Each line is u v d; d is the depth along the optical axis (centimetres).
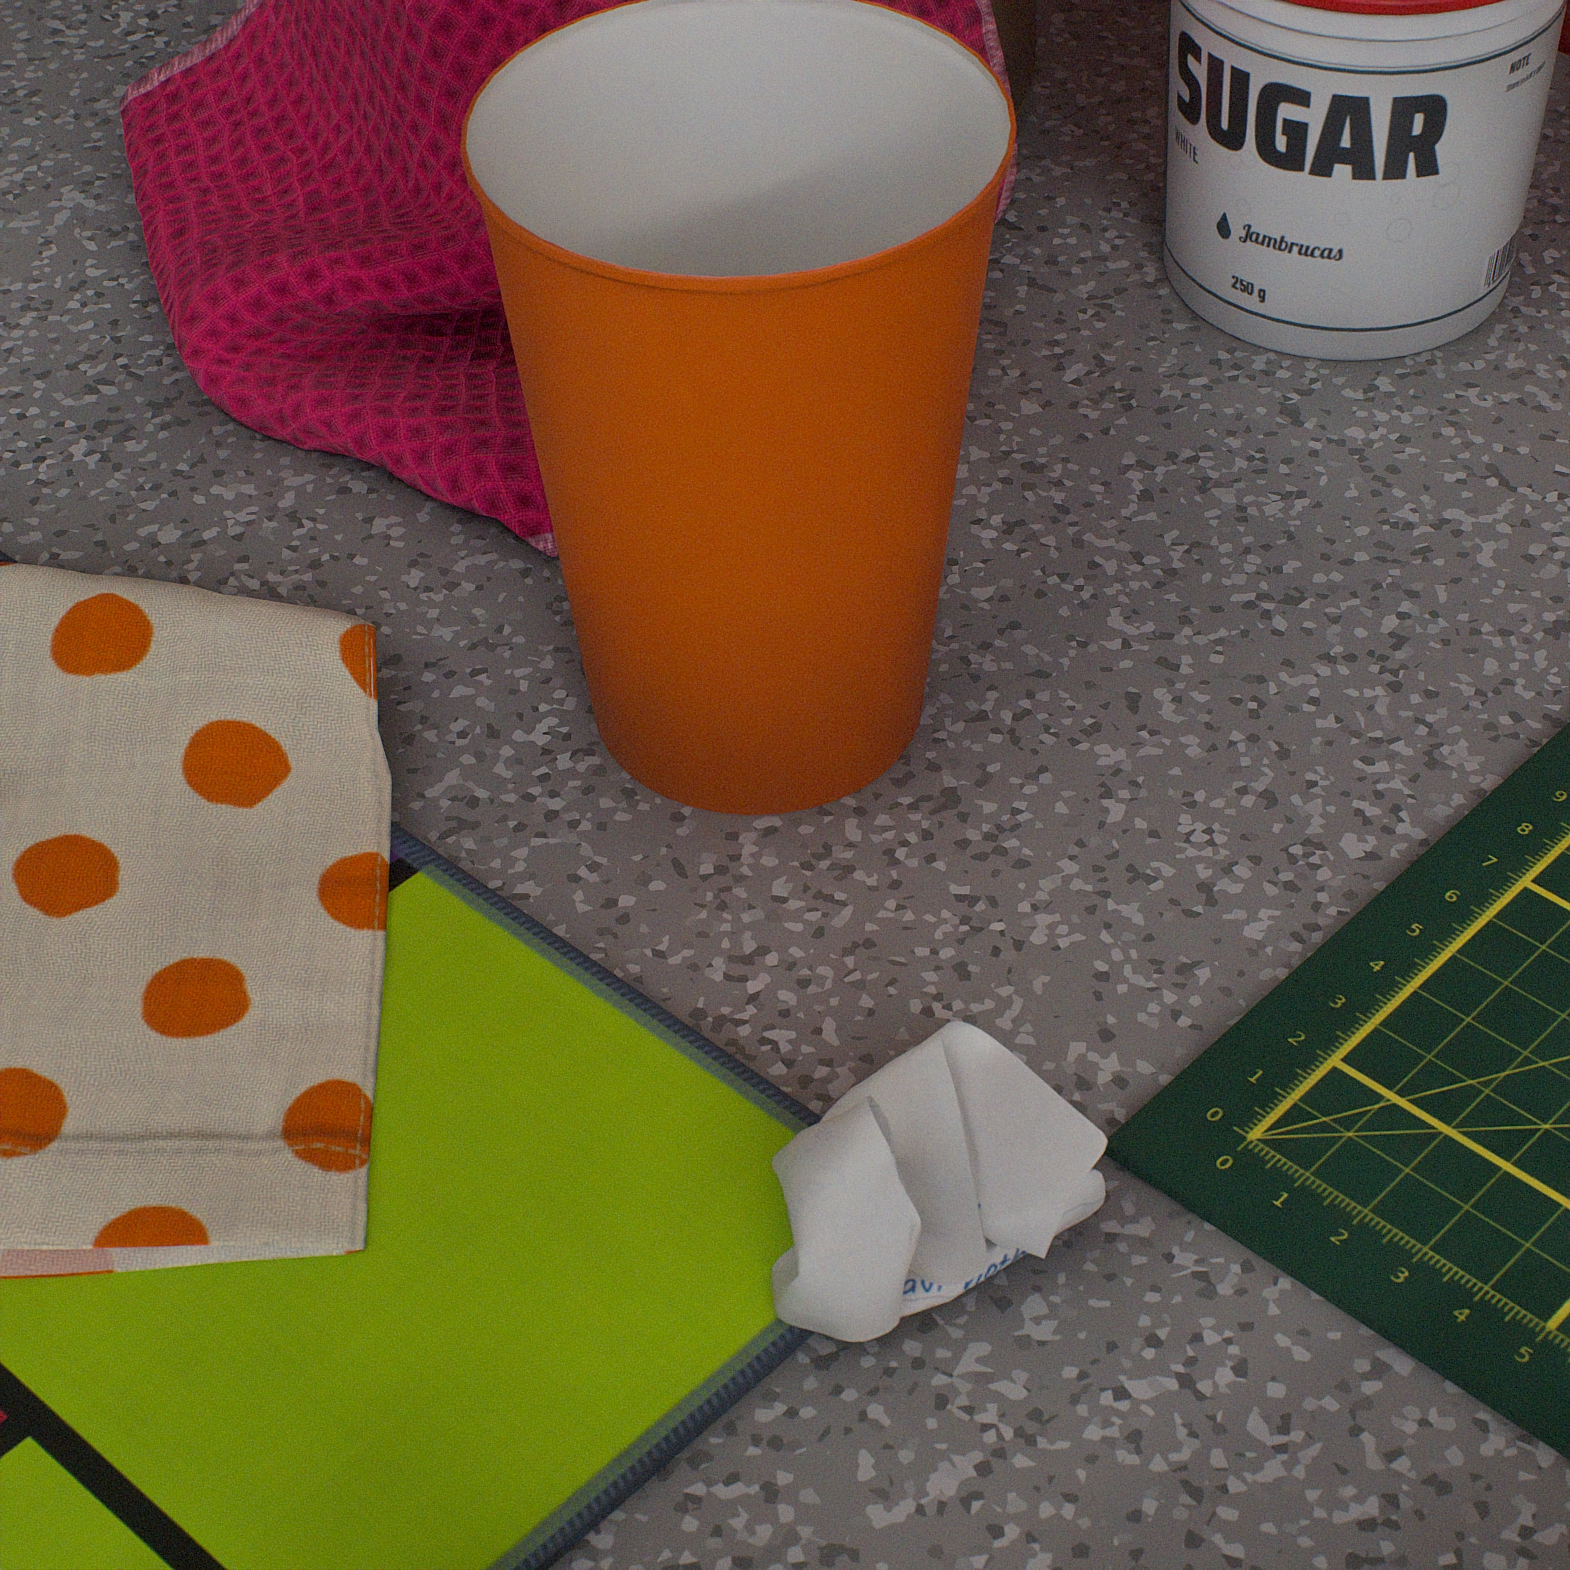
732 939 49.0
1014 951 48.6
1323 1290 43.4
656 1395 42.3
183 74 65.5
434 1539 40.8
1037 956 48.5
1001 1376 42.7
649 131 49.5
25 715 51.7
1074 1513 41.1
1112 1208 44.8
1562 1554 40.4
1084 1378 42.7
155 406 59.8
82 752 51.2
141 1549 40.8
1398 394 59.0
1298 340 59.6
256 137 63.6
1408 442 57.9
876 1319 42.4
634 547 47.2
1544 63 57.0
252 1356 43.0
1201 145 58.4
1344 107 55.9
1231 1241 44.3
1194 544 55.9
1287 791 51.1
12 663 52.3
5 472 58.4
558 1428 42.0
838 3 48.4
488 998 47.8
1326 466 57.4
